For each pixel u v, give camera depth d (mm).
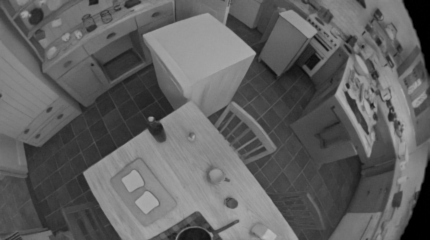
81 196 1457
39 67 1110
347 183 1306
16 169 1293
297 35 1257
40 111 1285
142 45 1665
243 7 2132
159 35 1098
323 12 1217
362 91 819
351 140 874
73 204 1416
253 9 1997
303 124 1468
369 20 576
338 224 1076
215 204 768
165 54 1020
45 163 1588
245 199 768
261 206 744
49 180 1505
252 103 1831
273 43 1637
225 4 1206
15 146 1481
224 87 1267
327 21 1265
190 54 1013
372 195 731
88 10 1207
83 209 748
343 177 1357
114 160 871
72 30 1232
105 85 1800
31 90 1037
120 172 824
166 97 1789
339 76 1114
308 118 1359
